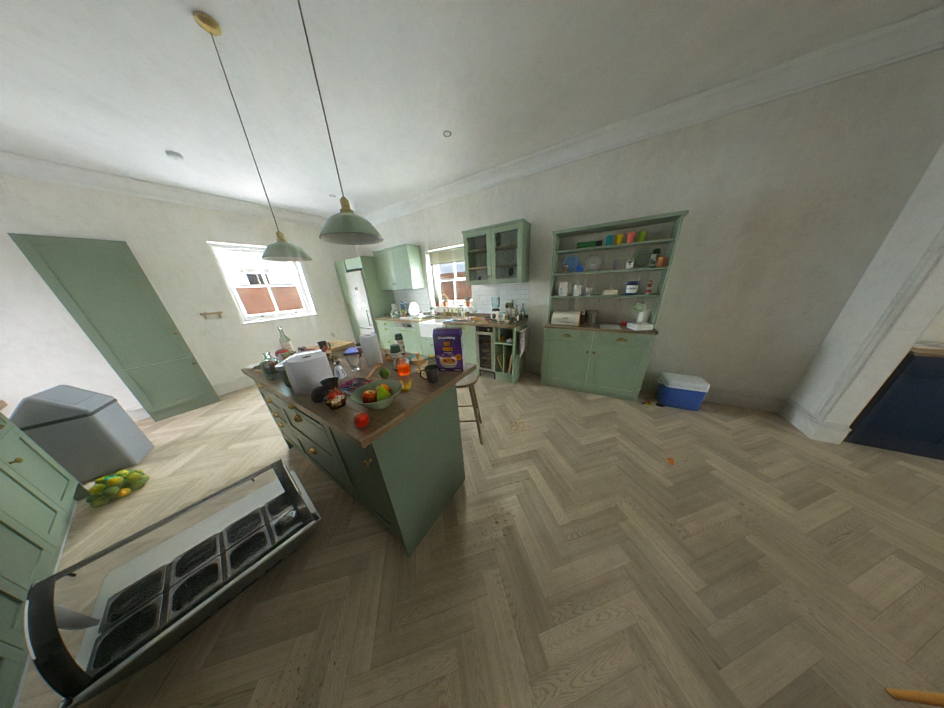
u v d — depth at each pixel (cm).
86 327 213.5
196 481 171.8
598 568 107.3
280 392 122.5
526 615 93.2
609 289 254.7
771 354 204.2
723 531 118.9
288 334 392.2
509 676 78.4
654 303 233.8
